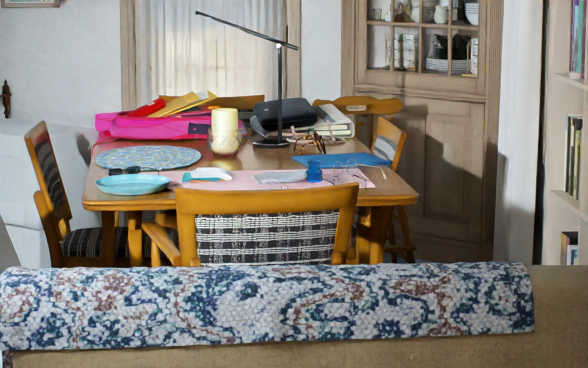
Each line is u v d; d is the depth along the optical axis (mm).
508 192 5613
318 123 5578
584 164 3842
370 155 5049
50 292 2986
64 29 6771
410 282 3050
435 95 6512
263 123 5516
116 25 6786
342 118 5616
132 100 6847
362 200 4282
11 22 6745
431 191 6621
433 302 3034
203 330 2994
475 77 6365
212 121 5066
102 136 5613
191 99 5570
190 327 2993
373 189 4397
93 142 5723
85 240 4953
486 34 6293
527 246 5605
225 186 4442
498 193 5788
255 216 3748
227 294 3006
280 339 2994
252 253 3794
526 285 3062
